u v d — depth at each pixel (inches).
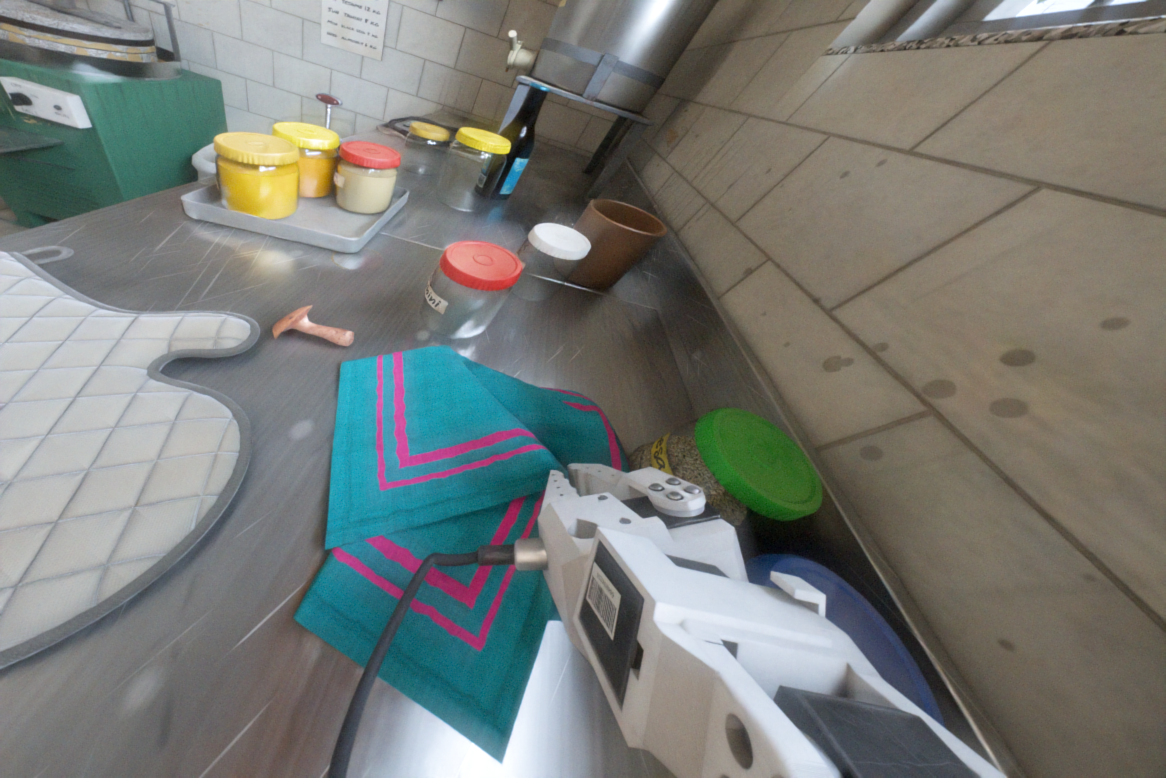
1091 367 6.33
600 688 6.75
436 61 46.12
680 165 27.13
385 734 5.64
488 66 45.88
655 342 16.98
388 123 33.53
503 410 9.85
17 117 36.76
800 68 18.61
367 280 14.71
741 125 21.53
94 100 35.29
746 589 4.03
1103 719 4.94
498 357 13.20
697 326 15.82
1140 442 5.60
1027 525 6.19
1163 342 5.81
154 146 43.02
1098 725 4.95
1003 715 5.61
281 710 5.55
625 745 6.25
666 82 42.11
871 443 8.71
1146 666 4.85
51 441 6.76
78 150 38.71
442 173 28.16
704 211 20.84
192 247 13.39
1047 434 6.43
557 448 10.21
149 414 7.60
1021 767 5.30
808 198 14.08
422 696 6.02
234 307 11.66
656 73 27.76
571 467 8.13
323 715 5.62
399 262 16.42
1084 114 7.92
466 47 44.69
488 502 8.24
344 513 7.59
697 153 25.34
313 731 5.47
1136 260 6.41
